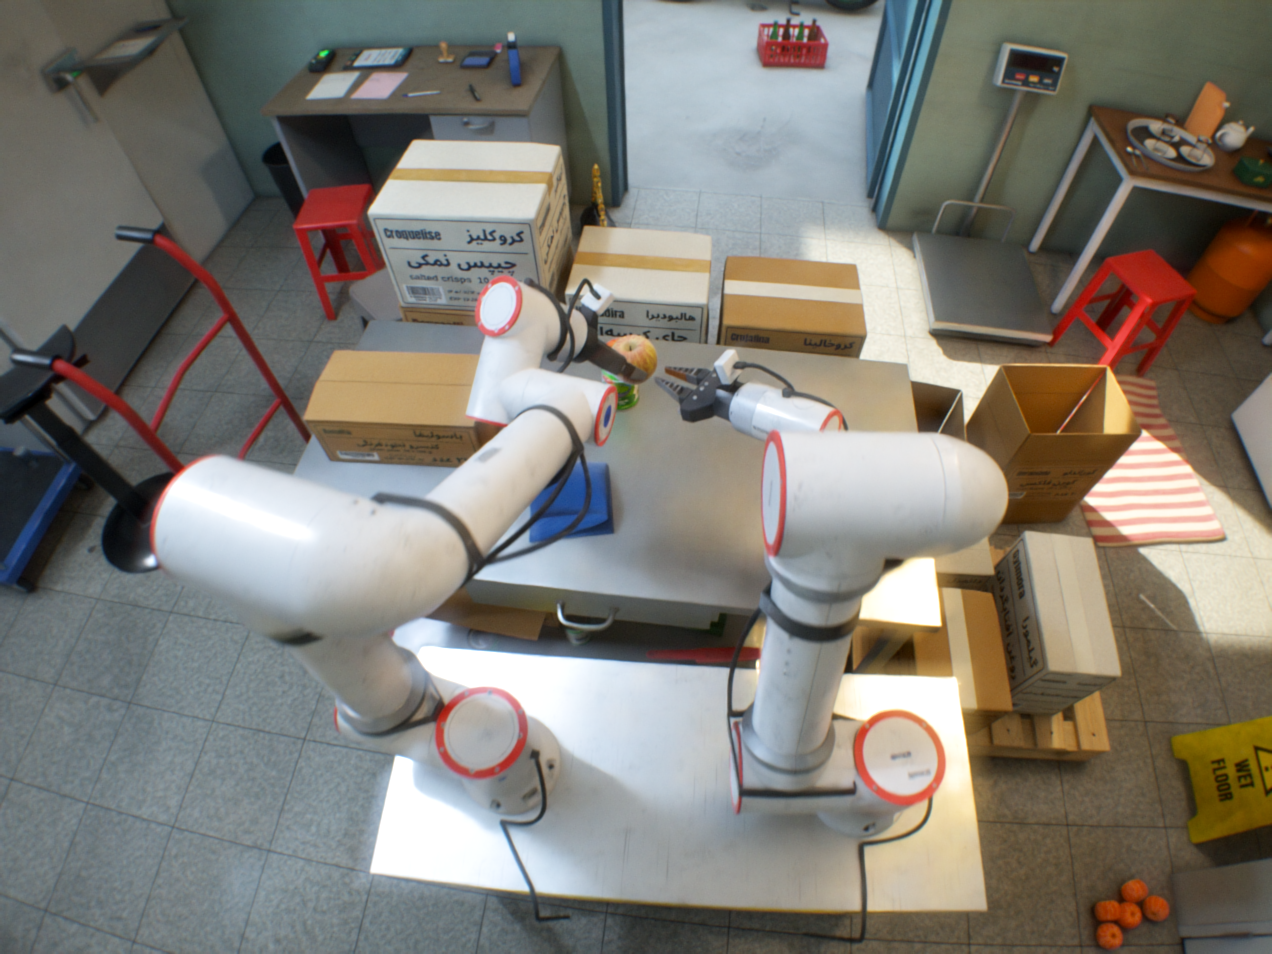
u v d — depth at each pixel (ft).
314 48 8.535
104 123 7.237
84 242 7.282
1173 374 8.442
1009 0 7.135
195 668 6.171
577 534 3.848
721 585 3.685
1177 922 4.899
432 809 3.118
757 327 4.886
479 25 8.170
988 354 8.573
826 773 2.593
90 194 7.244
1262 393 7.314
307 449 4.200
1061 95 7.950
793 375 4.556
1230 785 5.056
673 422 4.322
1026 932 4.946
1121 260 7.466
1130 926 4.822
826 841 3.046
